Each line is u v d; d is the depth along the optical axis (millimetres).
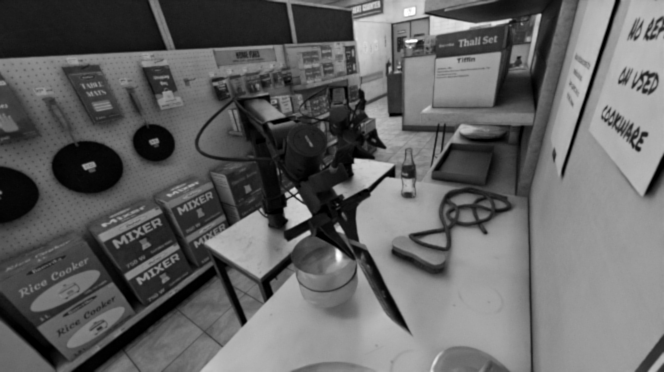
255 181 2046
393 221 784
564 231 372
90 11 1298
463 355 416
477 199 818
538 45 1338
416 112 4404
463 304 509
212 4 1791
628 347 176
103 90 1316
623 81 252
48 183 1243
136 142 1503
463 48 819
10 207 1145
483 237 673
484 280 553
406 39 5720
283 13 2324
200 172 1869
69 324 1232
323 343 473
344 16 3106
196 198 1661
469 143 1408
